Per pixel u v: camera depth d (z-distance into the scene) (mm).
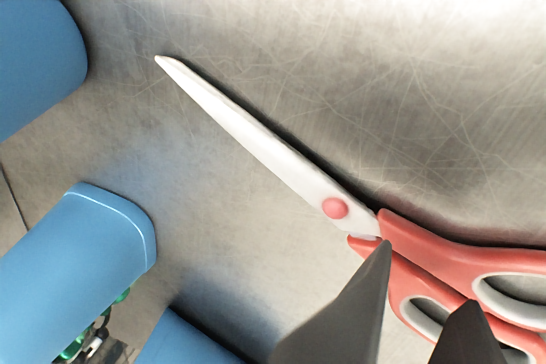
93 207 210
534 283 147
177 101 160
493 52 106
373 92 126
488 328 115
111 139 191
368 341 83
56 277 179
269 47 130
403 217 152
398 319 190
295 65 131
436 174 135
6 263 180
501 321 157
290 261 195
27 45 131
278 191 169
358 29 116
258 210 181
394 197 148
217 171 176
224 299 243
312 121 141
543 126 112
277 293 217
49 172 232
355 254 174
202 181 184
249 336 261
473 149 124
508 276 149
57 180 234
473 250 141
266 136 145
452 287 160
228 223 196
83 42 155
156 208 212
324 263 186
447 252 142
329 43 122
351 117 134
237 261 213
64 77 149
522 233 136
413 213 149
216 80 146
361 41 118
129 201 216
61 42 144
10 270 176
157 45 147
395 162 138
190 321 281
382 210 148
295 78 133
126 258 208
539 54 102
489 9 100
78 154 209
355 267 180
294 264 195
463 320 124
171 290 263
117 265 203
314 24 120
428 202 143
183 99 158
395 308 170
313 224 173
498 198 131
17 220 278
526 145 117
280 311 227
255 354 274
